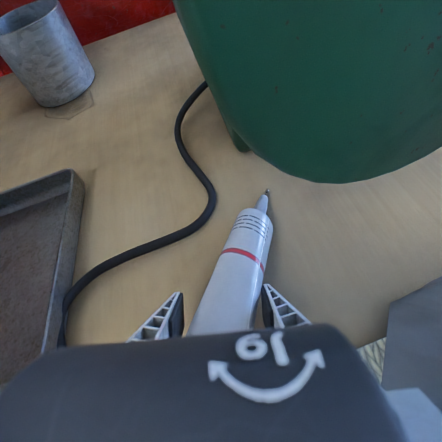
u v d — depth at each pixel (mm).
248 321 137
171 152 267
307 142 98
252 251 159
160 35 435
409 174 208
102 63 411
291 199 212
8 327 185
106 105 339
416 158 135
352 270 173
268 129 87
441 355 124
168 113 306
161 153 269
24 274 208
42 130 330
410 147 126
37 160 297
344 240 186
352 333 153
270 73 74
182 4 61
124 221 227
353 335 153
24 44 299
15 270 212
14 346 177
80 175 270
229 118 84
